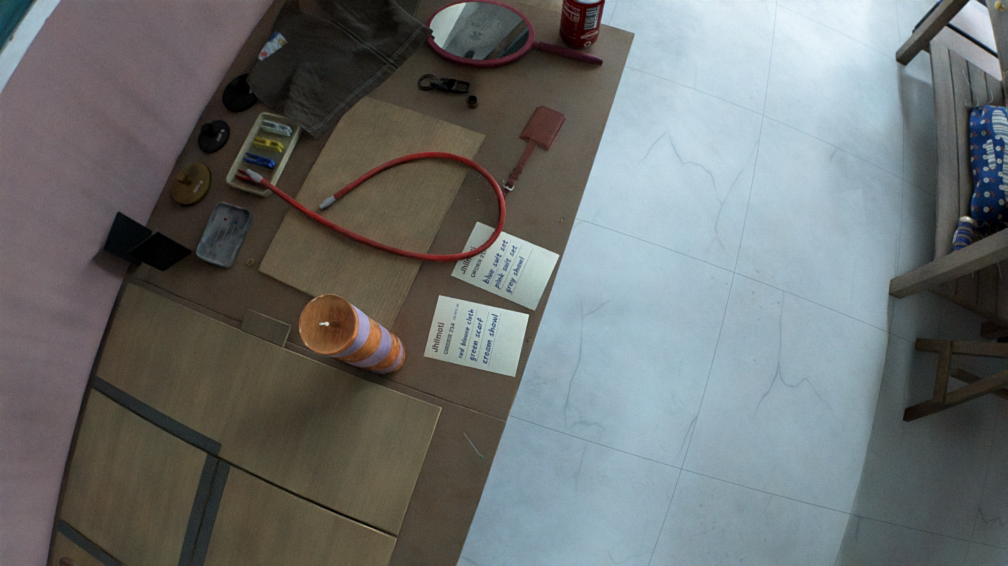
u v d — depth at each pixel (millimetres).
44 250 577
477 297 760
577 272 1545
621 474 1431
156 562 659
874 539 1376
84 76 544
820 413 1461
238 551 668
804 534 1387
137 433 700
